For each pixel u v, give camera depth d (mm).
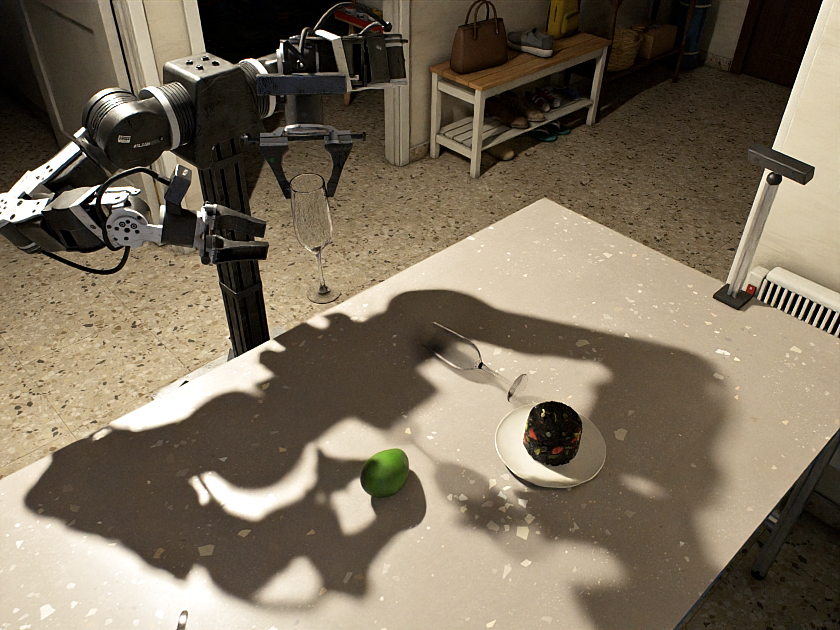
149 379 2383
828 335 1465
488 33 3292
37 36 3012
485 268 1631
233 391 1313
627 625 978
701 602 1797
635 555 1062
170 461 1185
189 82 1162
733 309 1527
